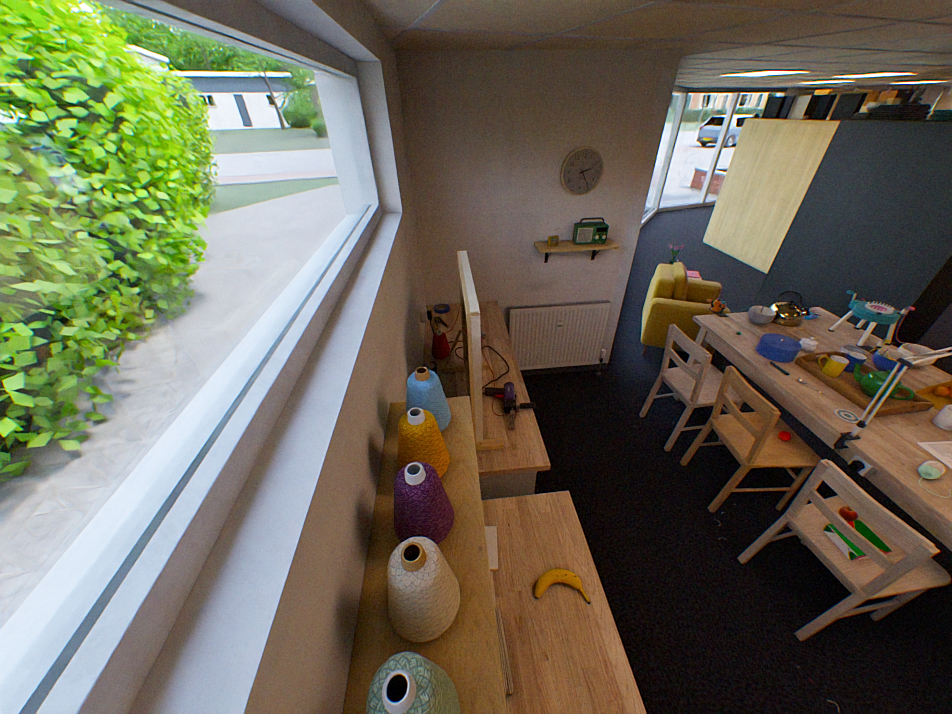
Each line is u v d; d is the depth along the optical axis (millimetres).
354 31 886
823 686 1483
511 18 1230
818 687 1480
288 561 369
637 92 2066
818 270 3569
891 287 2990
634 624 1670
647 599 1754
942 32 1645
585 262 2653
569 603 1083
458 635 537
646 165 2290
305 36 789
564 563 1178
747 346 2228
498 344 2201
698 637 1626
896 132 2879
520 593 1107
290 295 904
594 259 2647
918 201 2778
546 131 2130
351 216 1567
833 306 3455
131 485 448
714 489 2248
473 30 1395
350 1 867
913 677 1501
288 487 442
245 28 534
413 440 681
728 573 1845
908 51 2244
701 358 2067
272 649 322
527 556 1198
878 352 1987
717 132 19024
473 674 500
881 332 3085
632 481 2305
